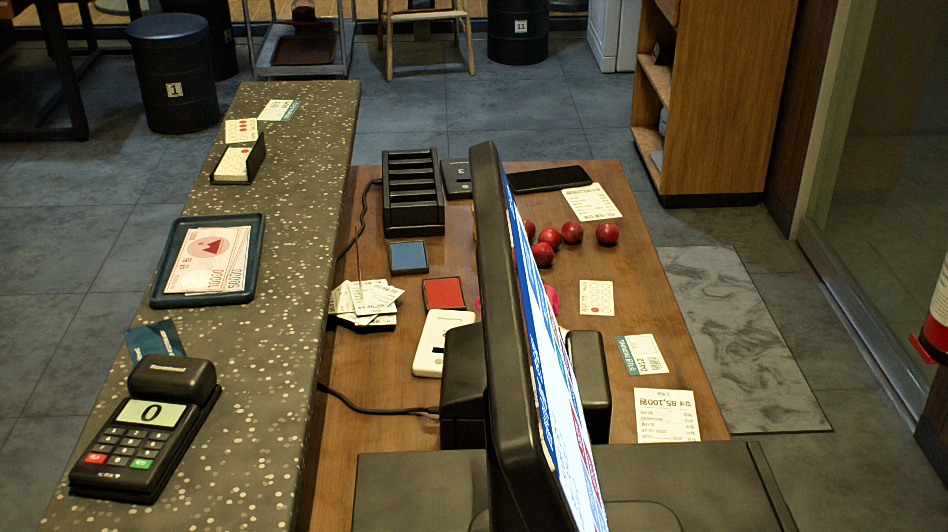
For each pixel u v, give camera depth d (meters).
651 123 3.906
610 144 3.940
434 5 5.105
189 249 1.170
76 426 2.467
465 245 1.517
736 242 3.255
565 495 0.492
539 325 0.642
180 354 0.999
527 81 4.556
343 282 1.389
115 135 4.036
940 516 2.192
